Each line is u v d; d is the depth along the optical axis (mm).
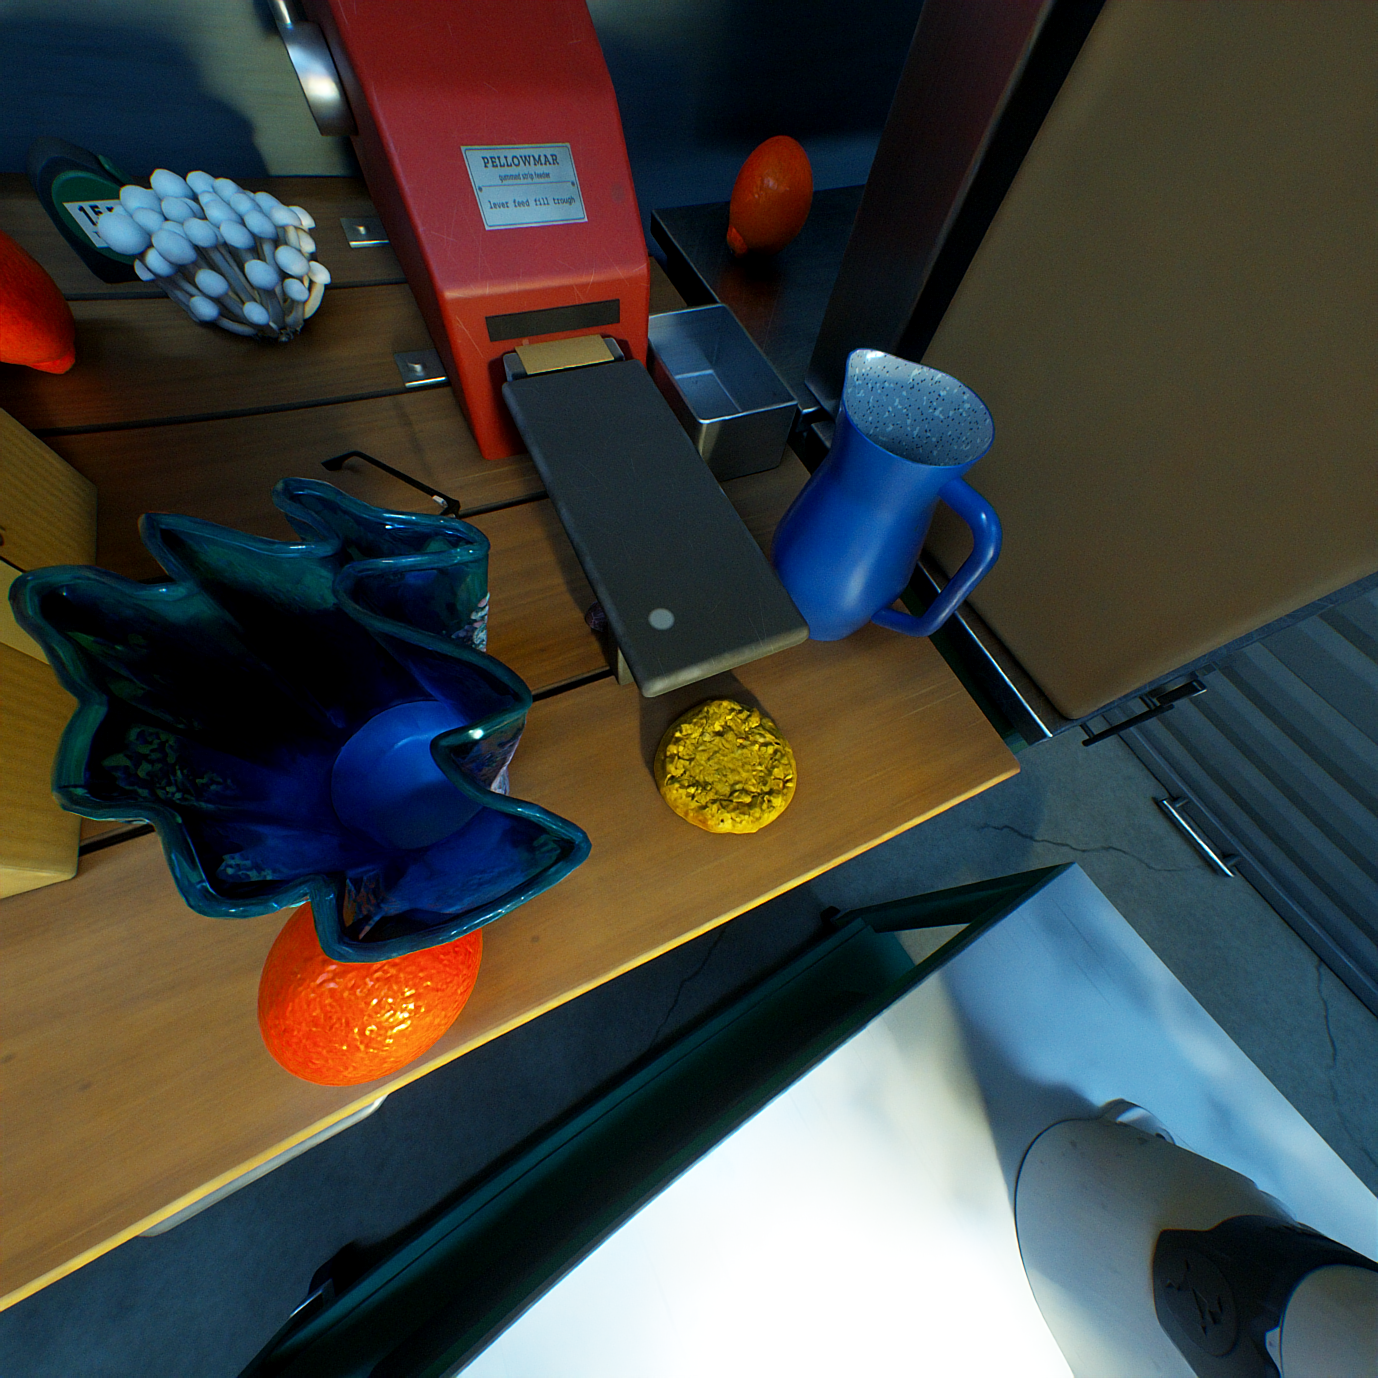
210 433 397
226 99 502
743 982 1002
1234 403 247
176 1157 230
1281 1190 408
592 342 366
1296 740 1065
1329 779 1047
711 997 986
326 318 466
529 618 360
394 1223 814
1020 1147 397
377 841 275
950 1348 350
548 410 333
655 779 322
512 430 404
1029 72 288
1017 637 381
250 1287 777
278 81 504
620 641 270
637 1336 334
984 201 334
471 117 302
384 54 289
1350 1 197
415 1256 652
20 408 386
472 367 354
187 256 370
